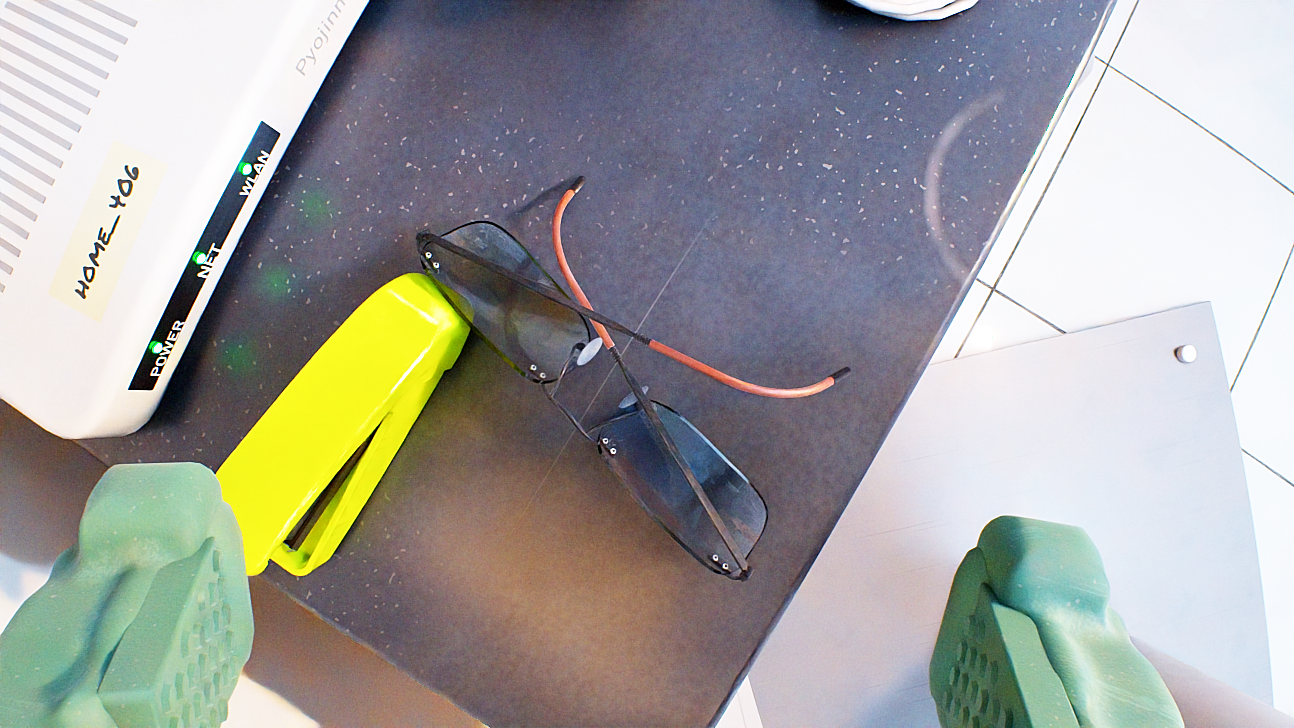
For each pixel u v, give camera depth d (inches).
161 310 8.02
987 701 3.23
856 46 8.85
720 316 8.80
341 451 7.08
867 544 29.31
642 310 8.85
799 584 8.68
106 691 2.42
